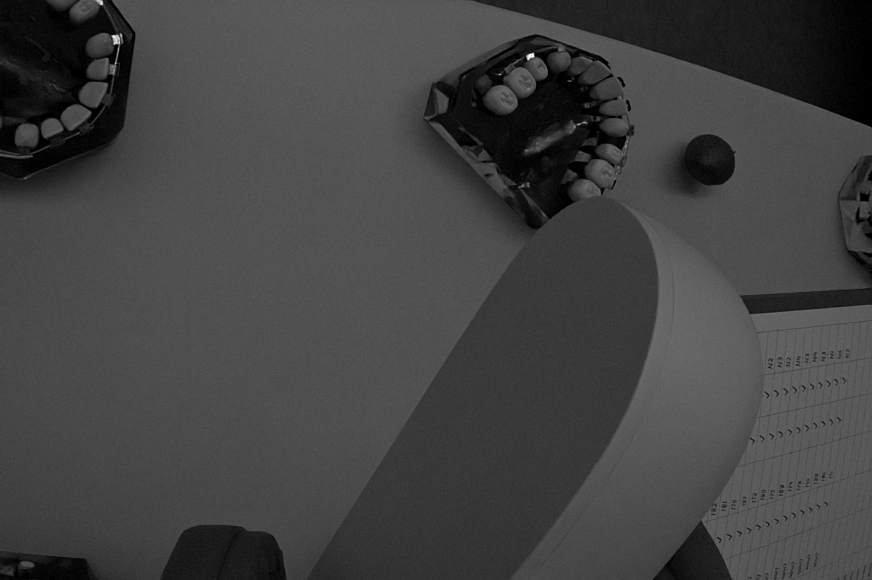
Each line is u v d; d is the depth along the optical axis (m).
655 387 0.059
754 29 1.565
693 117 0.350
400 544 0.086
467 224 0.306
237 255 0.269
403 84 0.287
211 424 0.272
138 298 0.256
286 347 0.281
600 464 0.059
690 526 0.067
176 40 0.250
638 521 0.062
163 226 0.257
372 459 0.301
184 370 0.266
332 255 0.284
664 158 0.345
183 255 0.261
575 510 0.061
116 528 0.261
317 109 0.275
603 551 0.063
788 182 0.383
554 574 0.064
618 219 0.071
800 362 0.398
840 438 0.425
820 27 1.663
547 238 0.083
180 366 0.265
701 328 0.062
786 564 0.420
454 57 0.295
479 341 0.088
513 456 0.071
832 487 0.429
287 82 0.268
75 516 0.254
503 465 0.072
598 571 0.064
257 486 0.282
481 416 0.080
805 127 0.385
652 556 0.066
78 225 0.244
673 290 0.062
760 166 0.373
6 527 0.243
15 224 0.235
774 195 0.380
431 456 0.088
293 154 0.273
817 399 0.409
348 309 0.289
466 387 0.086
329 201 0.281
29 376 0.242
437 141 0.296
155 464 0.265
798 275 0.395
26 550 0.247
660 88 0.339
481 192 0.307
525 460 0.069
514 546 0.065
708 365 0.061
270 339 0.278
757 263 0.379
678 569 0.079
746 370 0.064
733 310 0.066
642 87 0.335
